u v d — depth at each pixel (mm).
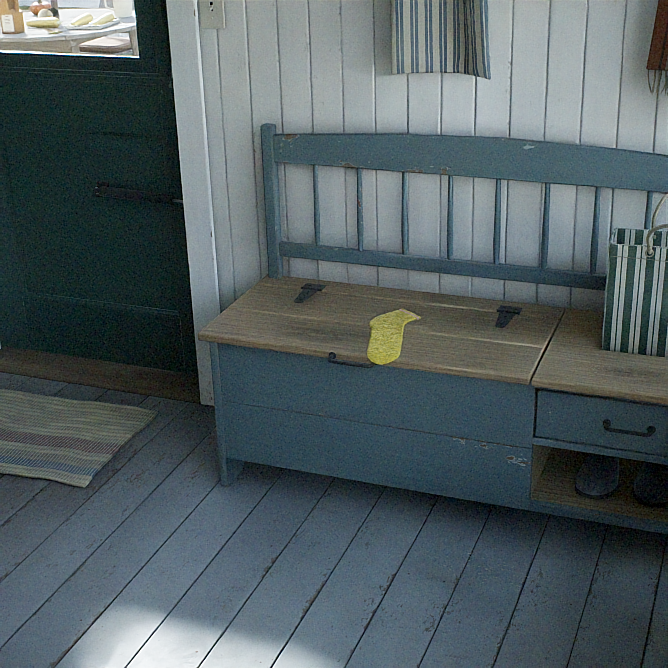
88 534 2865
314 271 3195
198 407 3487
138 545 2815
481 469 2748
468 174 2866
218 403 2955
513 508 2922
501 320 2872
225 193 3199
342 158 2973
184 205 3240
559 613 2526
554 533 2814
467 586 2626
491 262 2956
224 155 3154
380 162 2939
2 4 3364
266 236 3141
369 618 2529
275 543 2808
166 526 2889
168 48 3237
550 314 2903
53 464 3178
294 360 2818
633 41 2644
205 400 3491
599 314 2895
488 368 2624
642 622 2489
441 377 2688
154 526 2891
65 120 3462
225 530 2866
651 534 2797
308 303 3015
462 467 2765
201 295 3342
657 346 2641
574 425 2616
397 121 2932
